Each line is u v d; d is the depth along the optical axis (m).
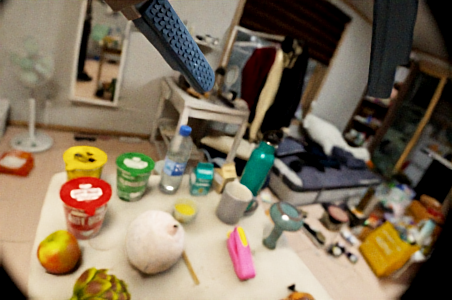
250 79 1.849
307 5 2.374
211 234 0.556
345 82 3.325
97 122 2.126
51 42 1.662
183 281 0.418
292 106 1.617
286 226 0.503
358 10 2.728
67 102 1.928
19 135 1.666
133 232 0.391
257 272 0.489
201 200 0.667
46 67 1.437
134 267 0.411
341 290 1.317
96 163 0.502
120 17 1.693
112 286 0.292
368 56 3.279
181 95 1.628
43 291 0.304
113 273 0.385
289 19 2.370
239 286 0.443
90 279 0.285
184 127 0.588
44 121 1.912
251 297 0.426
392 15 0.066
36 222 1.106
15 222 1.046
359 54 3.171
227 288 0.431
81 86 1.811
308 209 2.142
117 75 1.892
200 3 1.997
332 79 3.172
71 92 1.796
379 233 1.609
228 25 2.200
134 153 0.593
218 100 1.864
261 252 0.549
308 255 1.555
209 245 0.522
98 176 0.518
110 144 2.092
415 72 3.062
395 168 3.180
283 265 0.529
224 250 0.522
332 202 2.423
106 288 0.277
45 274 0.332
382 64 0.085
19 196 1.206
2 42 1.491
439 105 3.925
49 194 0.494
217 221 0.606
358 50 3.123
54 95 1.854
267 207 1.968
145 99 2.216
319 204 2.296
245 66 1.829
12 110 1.750
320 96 3.232
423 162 3.711
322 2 2.417
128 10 0.112
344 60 3.096
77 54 1.686
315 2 2.422
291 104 1.548
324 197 2.289
